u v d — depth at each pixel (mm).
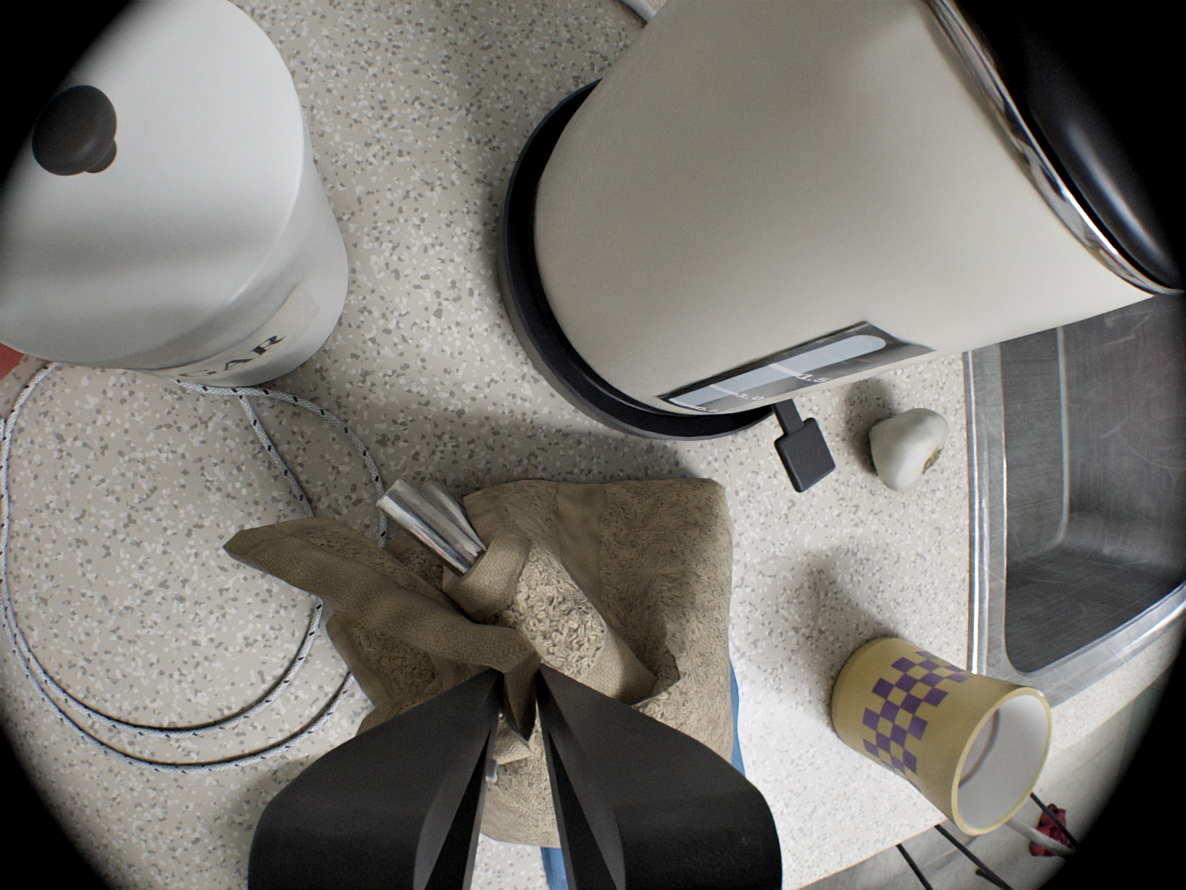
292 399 233
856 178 95
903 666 294
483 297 257
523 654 123
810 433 261
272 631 238
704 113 115
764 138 105
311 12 229
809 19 84
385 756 77
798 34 88
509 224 237
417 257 248
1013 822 1593
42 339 115
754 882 59
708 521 228
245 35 123
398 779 70
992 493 350
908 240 97
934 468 337
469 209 254
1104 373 563
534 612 135
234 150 125
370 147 240
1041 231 80
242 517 233
